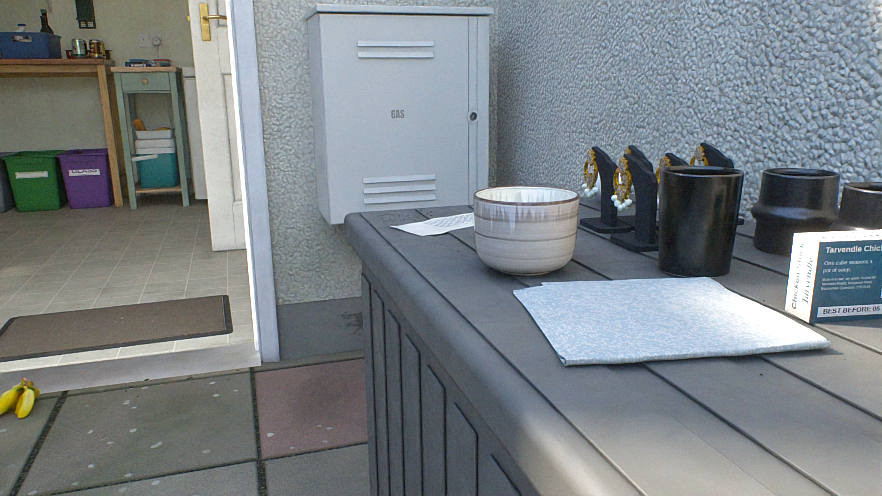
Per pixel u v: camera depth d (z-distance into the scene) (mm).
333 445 1454
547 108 1618
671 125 1168
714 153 932
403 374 831
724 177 648
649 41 1208
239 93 1711
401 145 1631
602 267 720
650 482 337
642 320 550
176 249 3168
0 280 2699
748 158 1000
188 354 1919
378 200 1643
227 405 1637
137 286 2600
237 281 2650
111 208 4223
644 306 584
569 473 361
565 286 641
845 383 443
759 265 725
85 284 2633
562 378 455
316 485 1312
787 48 913
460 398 609
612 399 425
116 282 2655
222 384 1751
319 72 1572
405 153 1638
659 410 410
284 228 1824
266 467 1376
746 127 998
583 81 1444
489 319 568
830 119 857
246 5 1653
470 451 580
